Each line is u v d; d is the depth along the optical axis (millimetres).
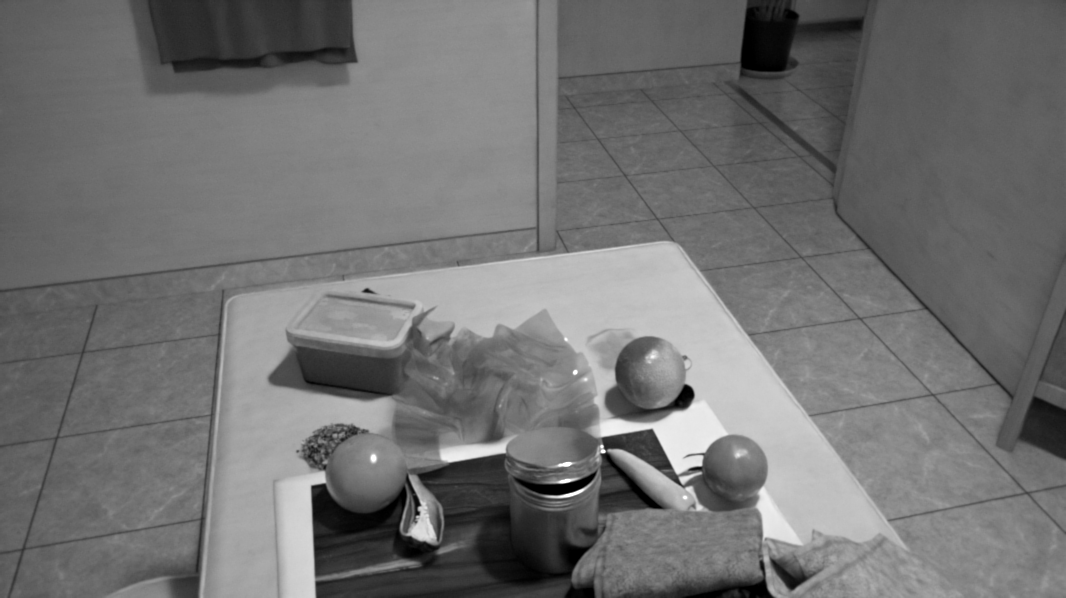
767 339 2352
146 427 2069
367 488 868
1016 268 2084
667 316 1212
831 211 2949
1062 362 1837
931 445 2012
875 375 2224
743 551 765
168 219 2420
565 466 792
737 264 2669
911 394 2162
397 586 836
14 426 2073
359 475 867
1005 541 1780
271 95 2309
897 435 2040
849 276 2612
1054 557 1746
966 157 2229
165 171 2349
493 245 2691
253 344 1160
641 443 998
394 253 2627
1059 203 1928
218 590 837
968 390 2174
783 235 2816
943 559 1743
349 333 1056
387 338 1048
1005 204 2101
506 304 1236
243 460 981
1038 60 1950
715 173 3192
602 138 3455
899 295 2526
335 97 2351
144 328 2400
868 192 2713
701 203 2999
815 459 979
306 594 829
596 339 1167
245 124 2333
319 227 2536
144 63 2196
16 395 2166
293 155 2407
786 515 912
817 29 4598
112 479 1929
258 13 2120
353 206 2526
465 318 1208
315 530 893
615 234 2823
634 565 785
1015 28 2012
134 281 2482
